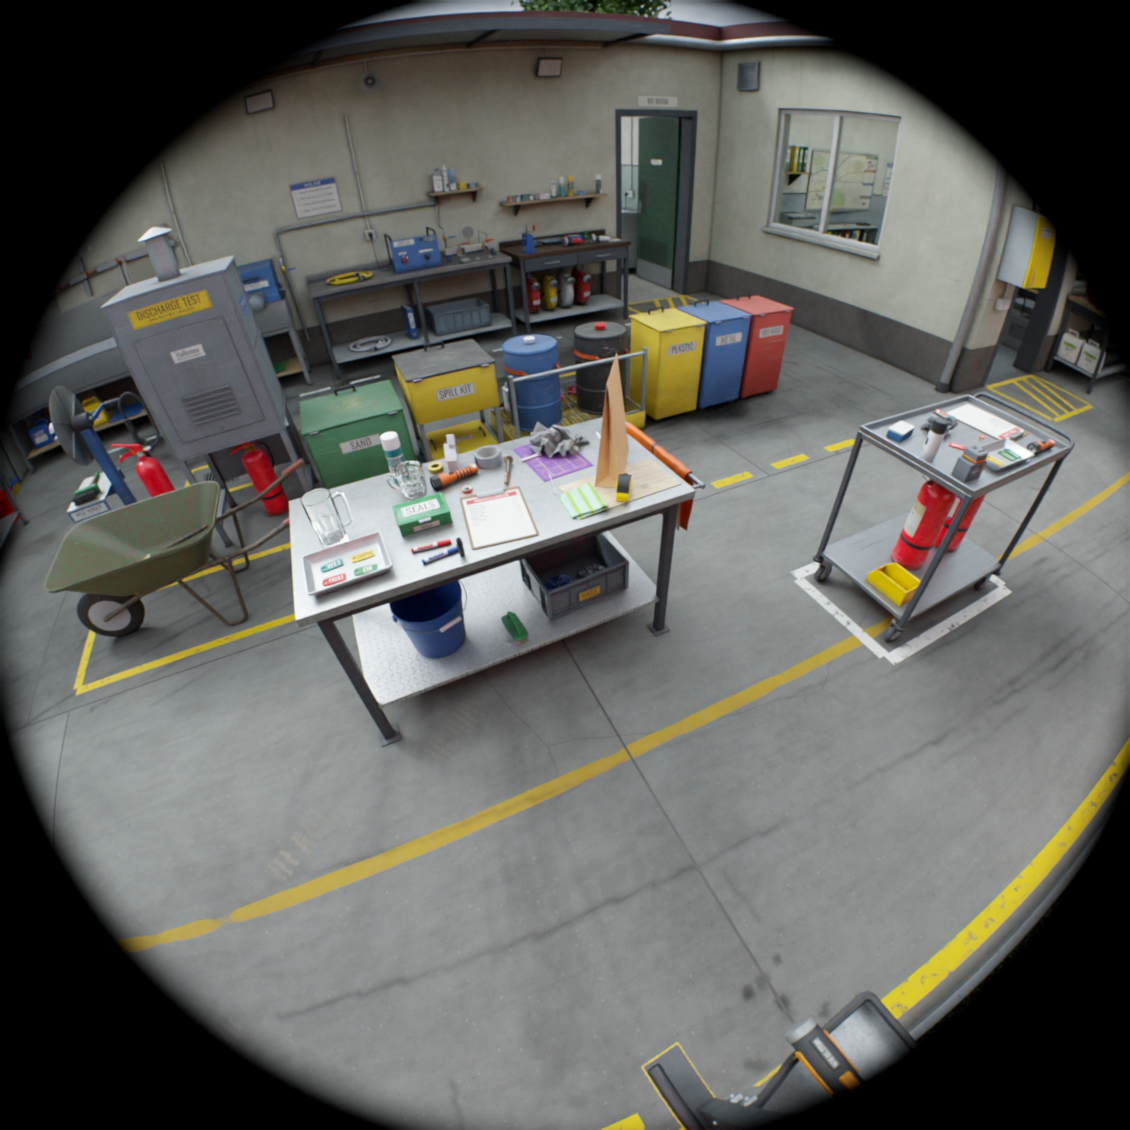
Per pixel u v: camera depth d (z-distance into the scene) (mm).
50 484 3921
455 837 1749
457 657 2066
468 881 1638
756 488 3243
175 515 2532
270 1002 1345
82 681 2293
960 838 1618
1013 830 1606
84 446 2571
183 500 2529
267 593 2724
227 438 2687
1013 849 1556
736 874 1614
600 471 1859
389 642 2141
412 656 2080
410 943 1496
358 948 1482
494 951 1478
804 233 5120
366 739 2049
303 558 1622
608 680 2214
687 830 1733
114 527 2425
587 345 3433
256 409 2664
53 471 4109
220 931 1497
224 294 2274
